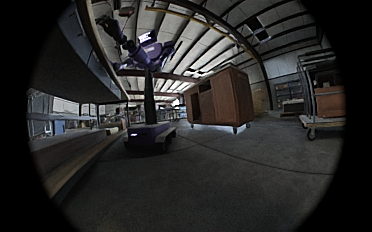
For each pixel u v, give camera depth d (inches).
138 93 573.51
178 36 172.49
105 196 7.79
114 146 39.93
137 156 29.50
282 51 121.48
